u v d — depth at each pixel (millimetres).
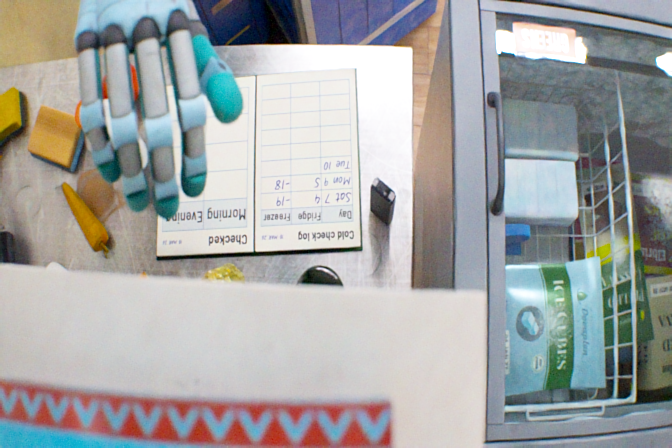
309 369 262
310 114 798
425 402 257
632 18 821
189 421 202
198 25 418
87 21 369
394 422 256
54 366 267
